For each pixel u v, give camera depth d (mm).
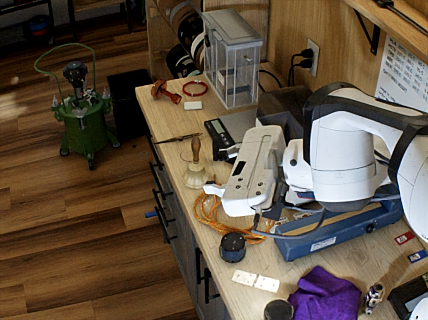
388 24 895
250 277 1105
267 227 1209
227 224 1235
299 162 749
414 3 978
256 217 718
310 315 973
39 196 2554
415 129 472
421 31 874
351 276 1098
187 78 1772
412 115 500
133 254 2263
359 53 1269
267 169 781
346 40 1315
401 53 1083
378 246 1164
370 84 1256
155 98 1674
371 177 643
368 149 636
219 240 1195
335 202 645
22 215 2442
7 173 2696
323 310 984
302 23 1541
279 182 766
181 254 1904
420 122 477
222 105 1638
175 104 1644
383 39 1143
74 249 2278
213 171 1388
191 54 2131
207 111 1612
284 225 1149
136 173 2697
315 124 644
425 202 435
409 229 1202
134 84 3030
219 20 1566
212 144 1390
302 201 1262
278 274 1112
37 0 3688
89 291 2091
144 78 3028
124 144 2892
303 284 1056
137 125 2889
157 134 1520
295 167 751
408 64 1067
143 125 2905
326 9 1371
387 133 513
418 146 466
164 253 2269
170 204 1863
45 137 2954
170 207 1863
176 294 2090
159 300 2064
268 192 749
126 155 2815
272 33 1787
